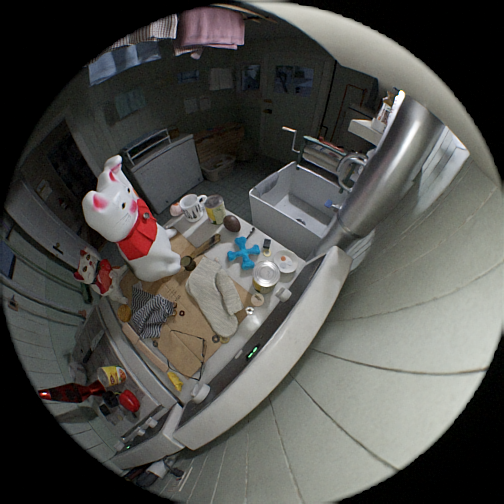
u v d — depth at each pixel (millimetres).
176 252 526
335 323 312
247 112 1854
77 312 528
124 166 1223
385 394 65
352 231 330
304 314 287
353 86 625
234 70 1015
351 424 64
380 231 353
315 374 218
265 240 541
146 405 247
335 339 259
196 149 1721
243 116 1969
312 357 285
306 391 192
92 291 957
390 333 127
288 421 144
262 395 211
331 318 354
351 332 223
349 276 425
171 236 542
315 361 260
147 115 951
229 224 529
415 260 148
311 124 1495
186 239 552
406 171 139
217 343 396
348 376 142
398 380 64
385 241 292
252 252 516
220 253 534
